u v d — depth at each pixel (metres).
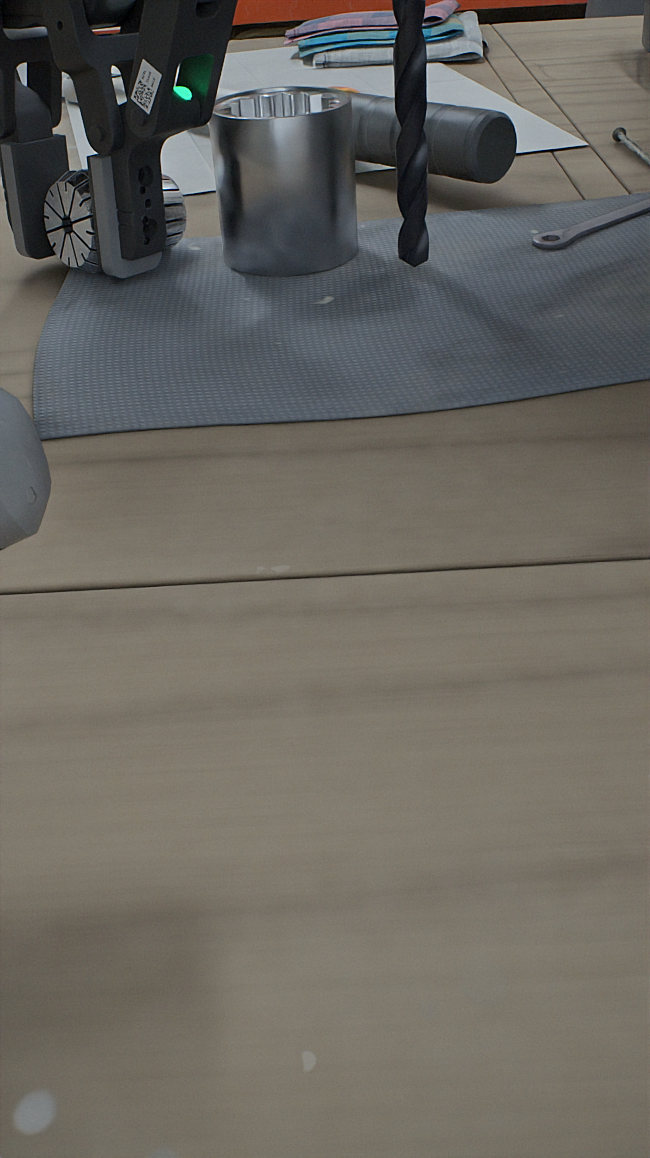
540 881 0.162
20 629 0.220
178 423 0.285
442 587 0.223
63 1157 0.133
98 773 0.186
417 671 0.203
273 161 0.347
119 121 0.334
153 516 0.252
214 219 0.428
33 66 0.368
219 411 0.290
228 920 0.160
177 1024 0.147
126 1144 0.134
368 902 0.161
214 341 0.328
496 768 0.182
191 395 0.298
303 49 0.664
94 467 0.272
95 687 0.204
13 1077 0.142
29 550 0.243
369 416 0.285
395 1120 0.134
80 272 0.383
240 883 0.165
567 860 0.165
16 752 0.191
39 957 0.156
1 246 0.416
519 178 0.450
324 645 0.210
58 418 0.292
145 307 0.353
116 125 0.333
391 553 0.234
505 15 2.215
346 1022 0.146
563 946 0.153
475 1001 0.147
